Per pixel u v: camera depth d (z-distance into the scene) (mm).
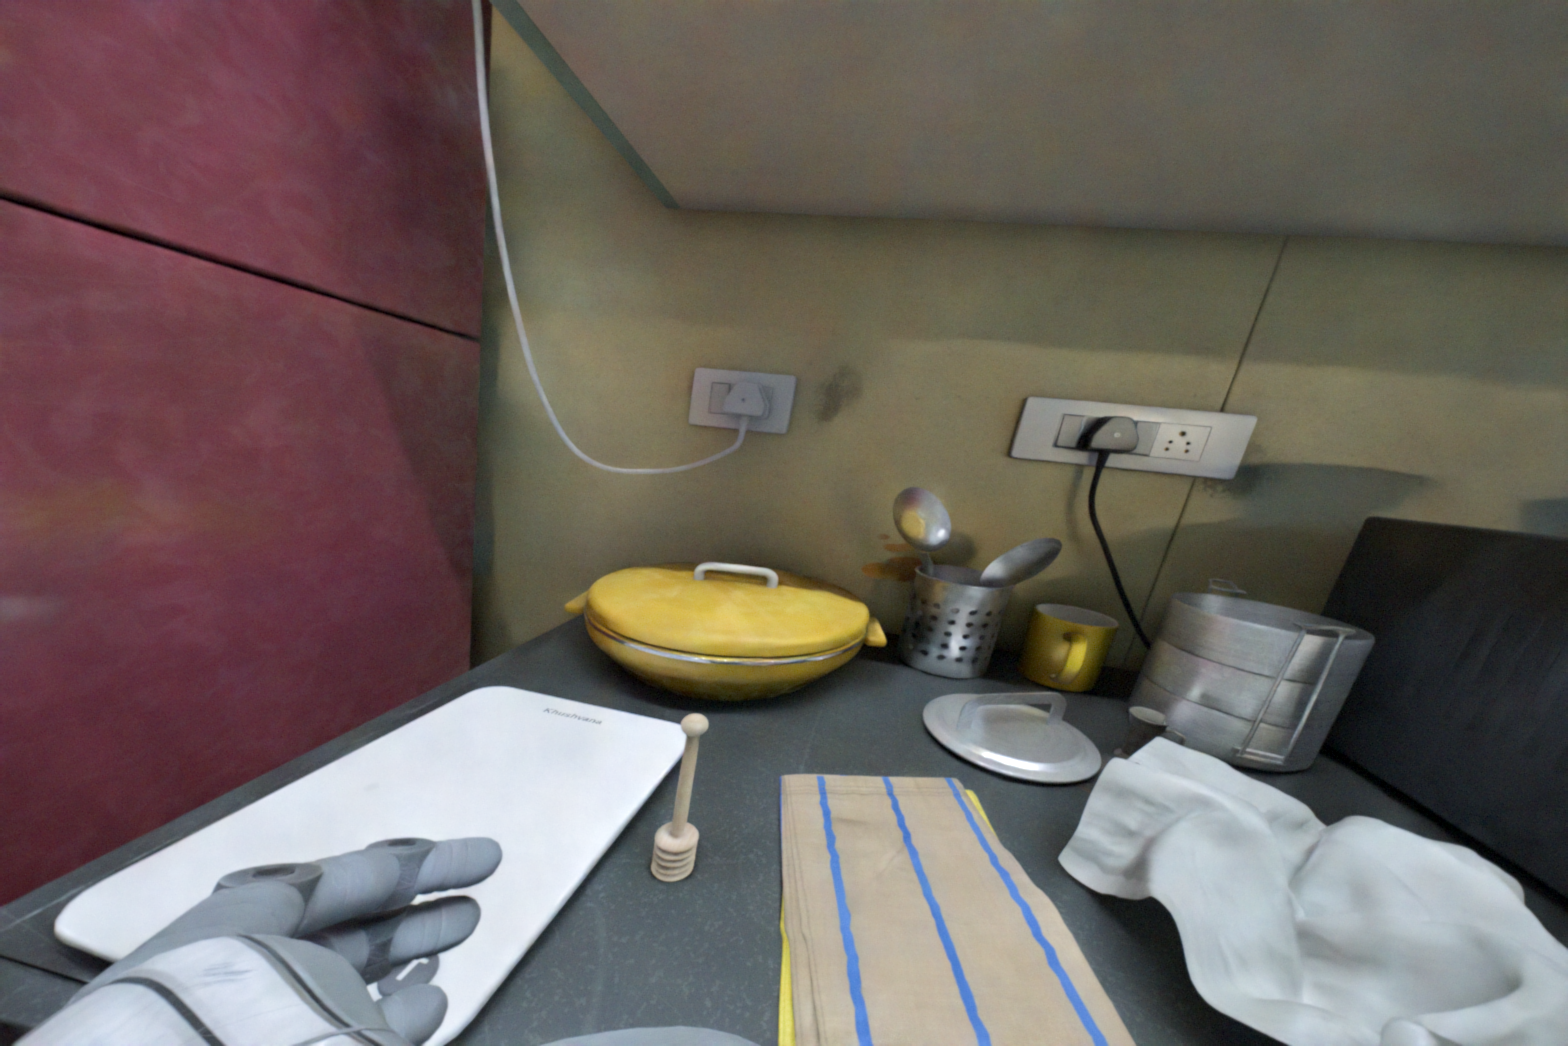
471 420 588
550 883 232
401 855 120
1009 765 376
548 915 217
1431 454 528
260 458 397
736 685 407
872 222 566
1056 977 220
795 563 665
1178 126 374
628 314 631
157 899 206
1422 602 407
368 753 306
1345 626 444
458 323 543
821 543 654
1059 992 214
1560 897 313
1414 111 337
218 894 92
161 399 337
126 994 55
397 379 491
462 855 129
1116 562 601
